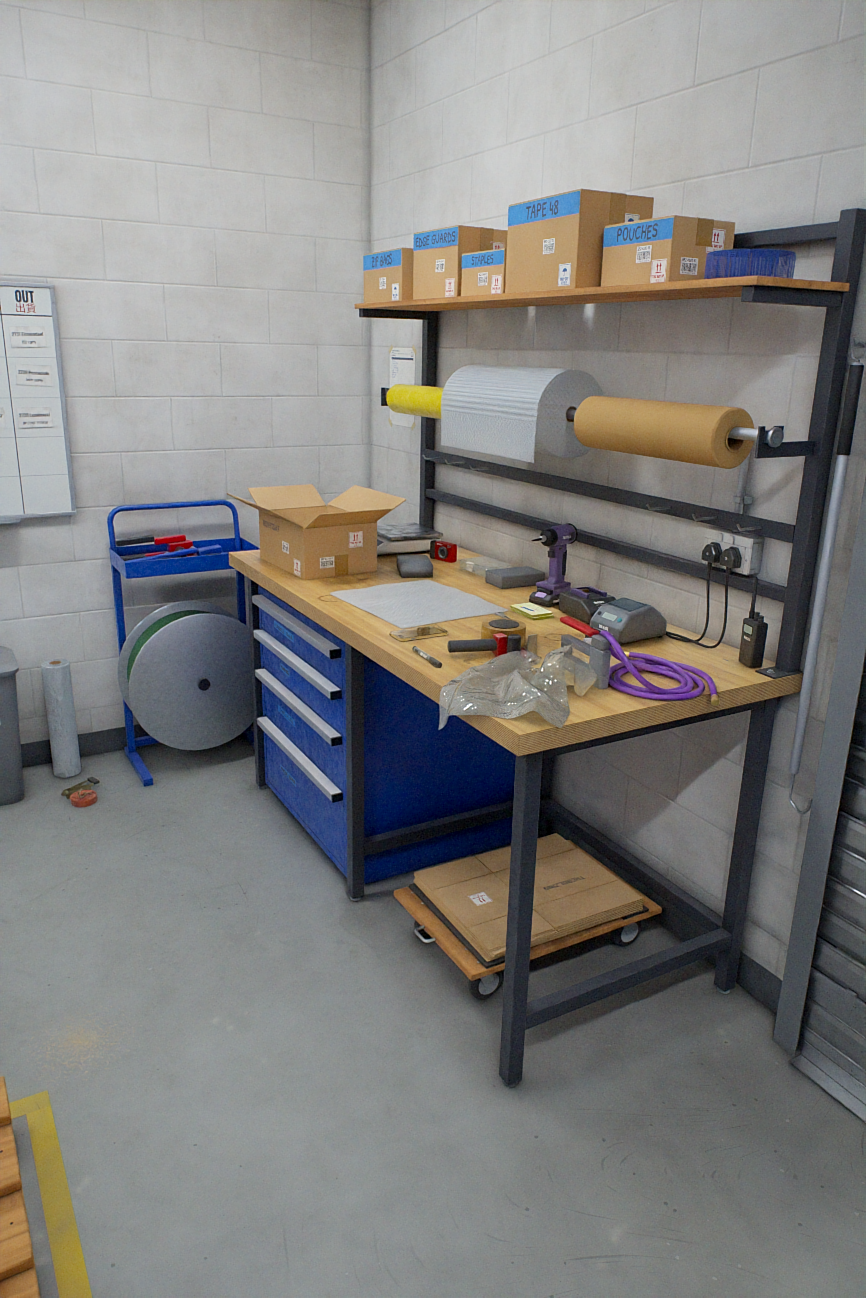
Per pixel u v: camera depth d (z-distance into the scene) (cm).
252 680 335.9
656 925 270.3
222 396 358.6
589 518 273.9
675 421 204.2
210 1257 168.9
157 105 319.8
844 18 183.7
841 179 188.9
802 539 203.5
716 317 222.0
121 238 325.8
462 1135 196.4
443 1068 214.6
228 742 387.8
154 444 351.0
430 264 282.2
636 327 246.1
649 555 247.5
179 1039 221.6
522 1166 189.3
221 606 382.3
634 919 250.1
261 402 366.8
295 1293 162.8
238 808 332.7
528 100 272.5
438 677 204.9
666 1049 222.1
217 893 280.9
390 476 382.8
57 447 332.8
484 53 288.1
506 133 283.8
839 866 204.9
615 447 225.2
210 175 334.4
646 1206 181.1
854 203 187.2
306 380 373.4
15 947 253.8
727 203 214.7
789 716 219.0
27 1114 199.1
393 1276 166.2
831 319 190.0
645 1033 227.2
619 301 239.6
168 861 297.7
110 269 326.8
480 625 244.4
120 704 372.7
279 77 336.7
